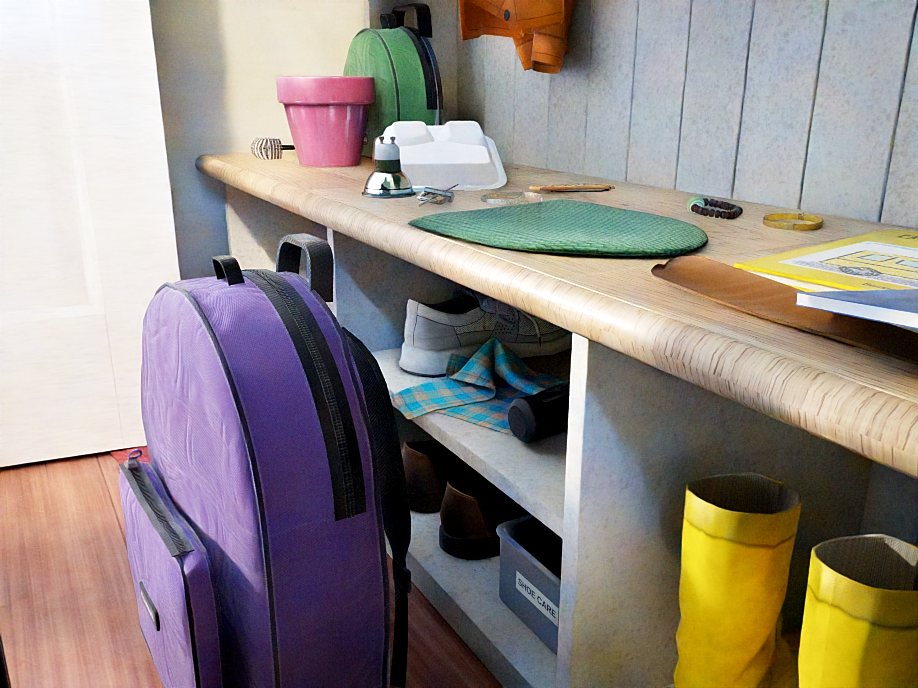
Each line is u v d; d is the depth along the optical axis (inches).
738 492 25.46
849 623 19.59
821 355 15.78
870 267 21.22
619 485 24.95
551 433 30.77
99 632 35.91
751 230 28.44
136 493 29.63
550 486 28.01
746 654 24.10
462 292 39.80
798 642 28.77
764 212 32.16
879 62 29.03
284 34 56.53
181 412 27.34
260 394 24.57
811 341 16.60
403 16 52.90
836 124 30.81
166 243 49.62
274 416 24.60
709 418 26.17
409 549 37.26
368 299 40.65
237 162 49.88
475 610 33.04
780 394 15.23
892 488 31.15
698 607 23.82
